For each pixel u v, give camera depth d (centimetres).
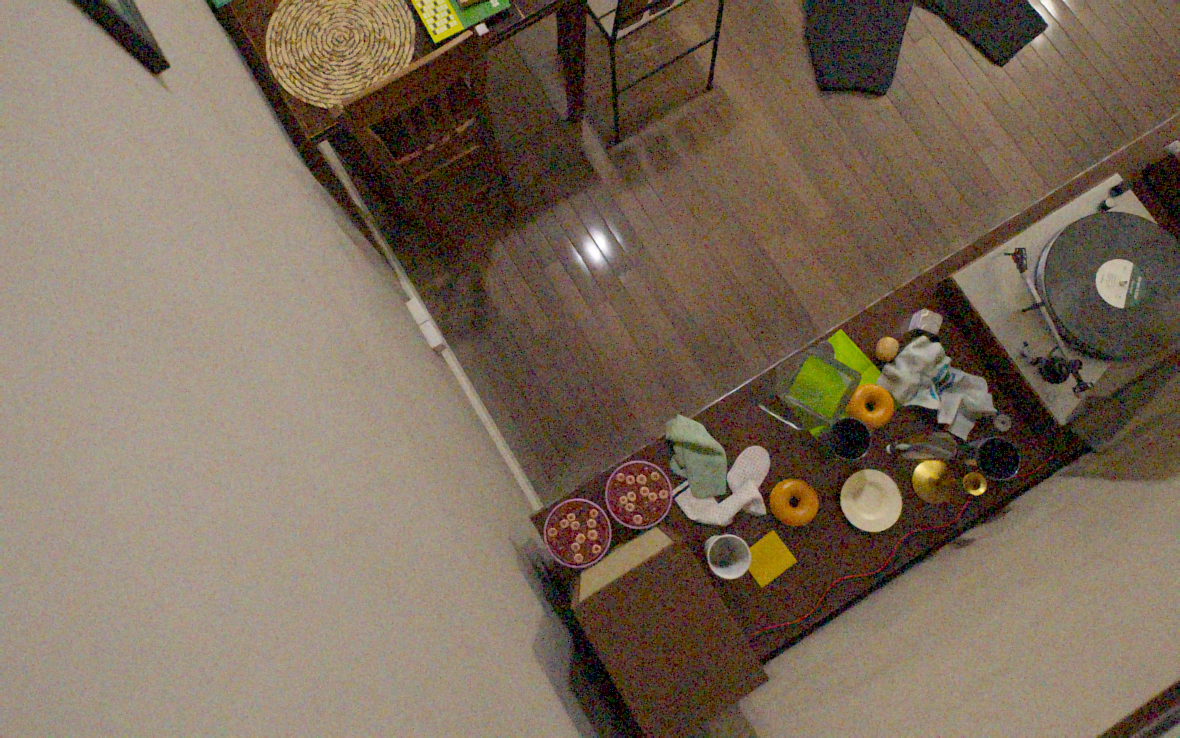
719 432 127.1
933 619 102.7
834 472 125.7
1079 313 119.9
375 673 46.4
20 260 35.6
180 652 30.2
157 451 37.4
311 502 52.7
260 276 74.1
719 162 226.8
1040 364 121.1
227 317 58.2
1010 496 129.3
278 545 44.0
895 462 125.8
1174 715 59.2
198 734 28.5
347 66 151.4
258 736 31.9
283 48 152.3
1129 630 75.4
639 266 221.5
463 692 59.9
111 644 26.9
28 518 26.7
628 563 99.0
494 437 197.1
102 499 31.2
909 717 83.8
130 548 31.0
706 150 227.6
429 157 169.6
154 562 32.0
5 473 26.9
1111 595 83.1
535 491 210.6
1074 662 75.8
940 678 87.6
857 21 231.8
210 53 124.0
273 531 44.4
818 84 229.9
